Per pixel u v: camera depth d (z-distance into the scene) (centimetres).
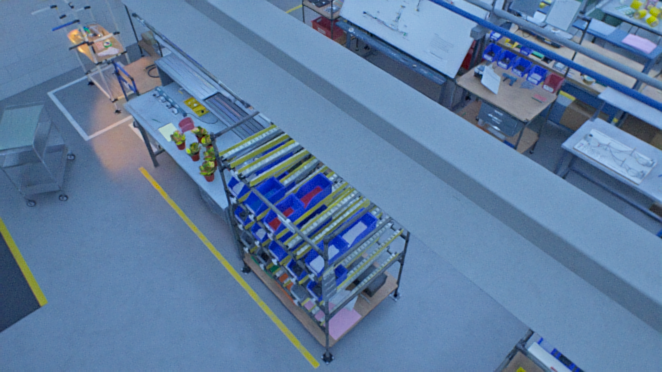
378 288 409.7
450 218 82.9
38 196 515.0
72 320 420.2
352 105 94.8
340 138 96.5
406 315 421.6
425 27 533.3
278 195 342.3
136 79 518.4
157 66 476.6
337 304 367.3
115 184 525.7
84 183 527.0
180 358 397.5
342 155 94.9
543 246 75.1
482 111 498.4
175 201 509.2
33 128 465.7
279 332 412.1
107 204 507.0
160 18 130.4
